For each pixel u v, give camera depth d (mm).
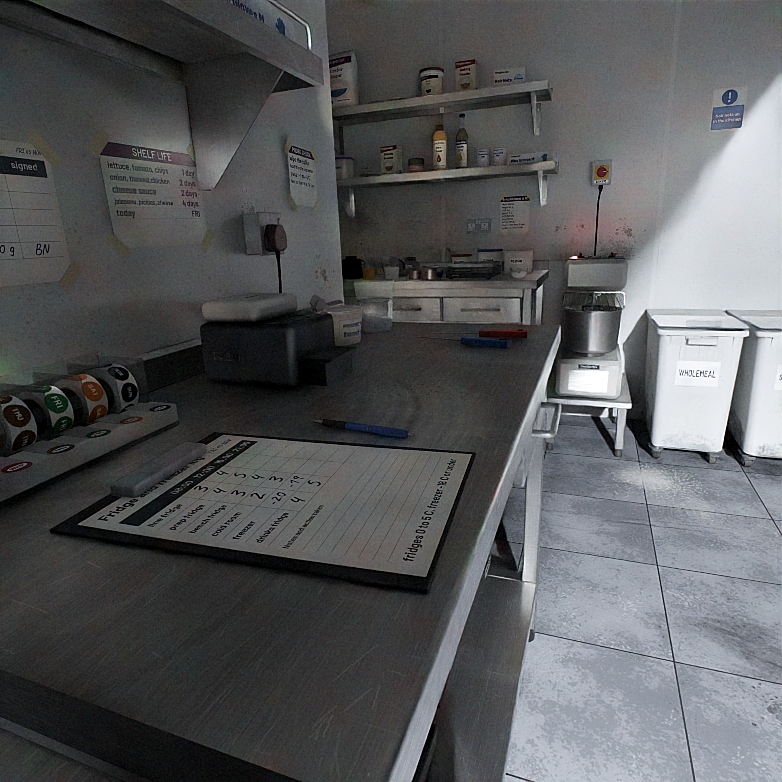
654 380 2573
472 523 422
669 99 2702
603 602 1643
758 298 2808
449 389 792
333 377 853
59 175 701
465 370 898
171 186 880
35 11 653
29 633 319
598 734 1212
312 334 860
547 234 3090
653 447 2609
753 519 2068
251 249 1076
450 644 326
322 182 1367
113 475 538
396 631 310
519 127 2985
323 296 1412
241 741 245
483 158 2933
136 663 293
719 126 2662
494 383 814
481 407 704
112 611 336
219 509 453
